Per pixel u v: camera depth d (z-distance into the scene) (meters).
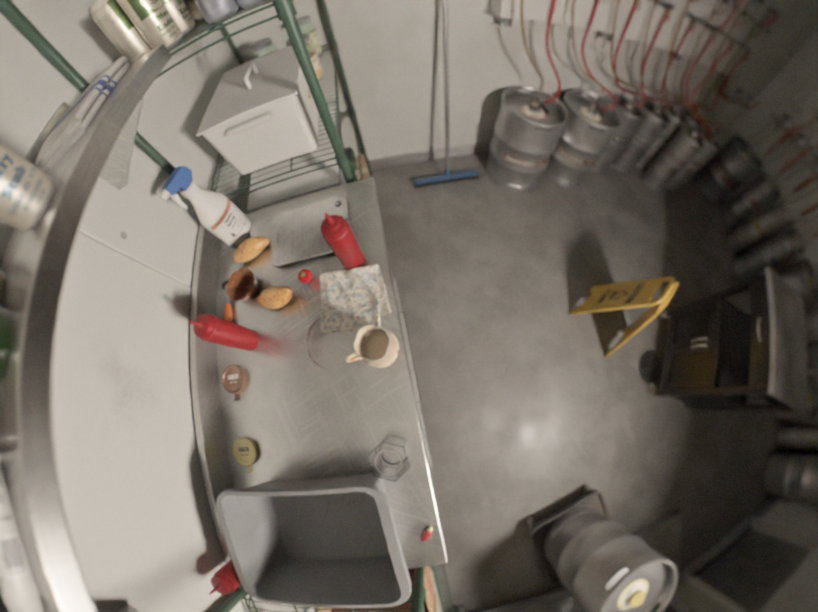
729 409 0.854
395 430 0.550
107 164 0.294
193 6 0.256
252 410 0.577
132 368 0.374
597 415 1.320
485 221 1.652
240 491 0.394
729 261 1.464
